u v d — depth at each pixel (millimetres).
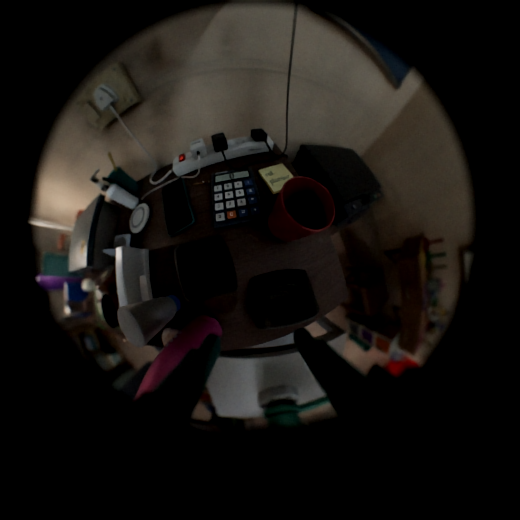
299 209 204
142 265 147
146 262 159
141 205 203
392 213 392
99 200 120
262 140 245
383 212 465
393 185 342
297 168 371
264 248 192
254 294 145
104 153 101
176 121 169
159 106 112
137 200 214
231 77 113
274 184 226
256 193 213
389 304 343
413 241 220
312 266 182
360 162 304
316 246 195
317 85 135
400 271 220
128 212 206
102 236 129
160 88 77
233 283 162
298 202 190
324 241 199
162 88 79
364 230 671
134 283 111
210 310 149
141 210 198
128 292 91
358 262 764
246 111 211
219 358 170
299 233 123
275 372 148
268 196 229
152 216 205
